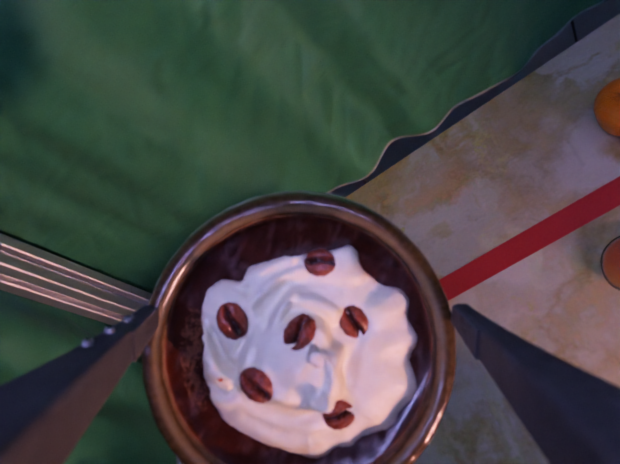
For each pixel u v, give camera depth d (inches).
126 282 26.67
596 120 19.99
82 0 15.98
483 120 22.84
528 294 18.71
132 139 19.71
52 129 18.41
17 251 21.25
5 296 22.26
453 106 23.88
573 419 3.29
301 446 5.87
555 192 19.71
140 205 22.87
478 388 18.33
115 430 22.45
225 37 17.71
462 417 18.23
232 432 6.04
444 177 22.74
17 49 16.08
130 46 17.52
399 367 5.96
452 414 18.45
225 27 17.48
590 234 18.38
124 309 24.74
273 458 6.03
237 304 5.80
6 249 21.00
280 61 19.31
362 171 24.78
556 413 3.48
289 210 5.96
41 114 17.86
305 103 20.86
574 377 3.83
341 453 6.06
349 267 5.94
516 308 18.74
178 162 21.14
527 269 19.10
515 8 20.55
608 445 2.95
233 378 5.72
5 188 20.38
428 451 18.39
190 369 6.09
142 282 27.02
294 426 5.76
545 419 3.64
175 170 21.44
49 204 21.64
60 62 16.83
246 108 20.67
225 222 5.89
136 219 23.59
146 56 17.94
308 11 18.38
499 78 22.86
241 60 18.55
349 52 19.97
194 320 6.15
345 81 21.57
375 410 5.81
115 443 22.08
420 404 6.13
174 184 22.02
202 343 6.12
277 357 5.41
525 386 3.96
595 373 16.56
